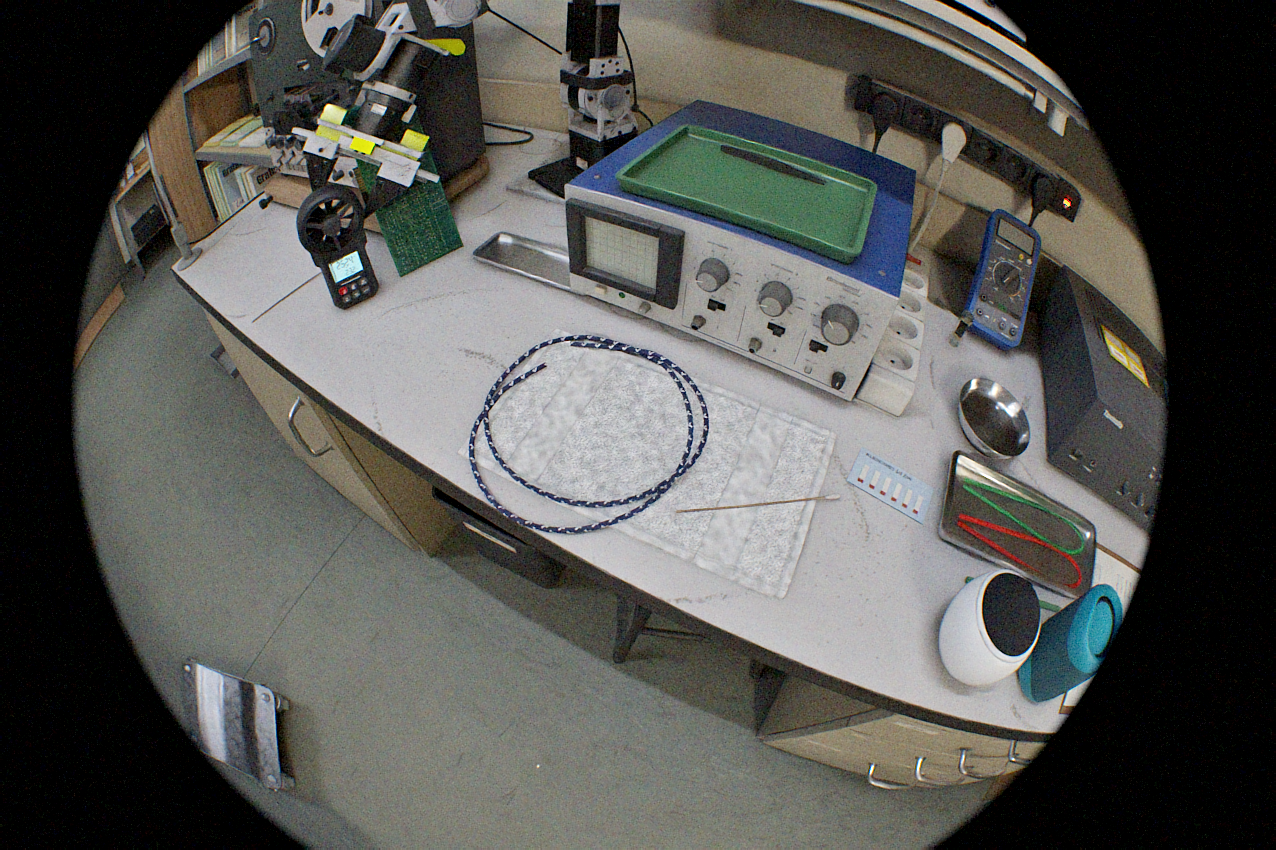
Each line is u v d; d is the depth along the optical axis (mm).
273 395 881
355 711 949
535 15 760
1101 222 467
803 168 528
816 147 585
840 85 624
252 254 708
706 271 459
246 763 707
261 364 758
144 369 1632
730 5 606
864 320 426
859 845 717
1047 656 273
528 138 898
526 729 969
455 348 558
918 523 427
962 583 385
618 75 635
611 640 1110
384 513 999
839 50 580
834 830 766
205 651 953
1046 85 255
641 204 468
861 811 789
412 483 1041
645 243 495
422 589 1168
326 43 504
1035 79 261
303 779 789
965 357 565
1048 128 443
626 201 471
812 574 403
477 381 529
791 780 876
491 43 847
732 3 602
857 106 602
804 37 593
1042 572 374
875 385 490
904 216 487
